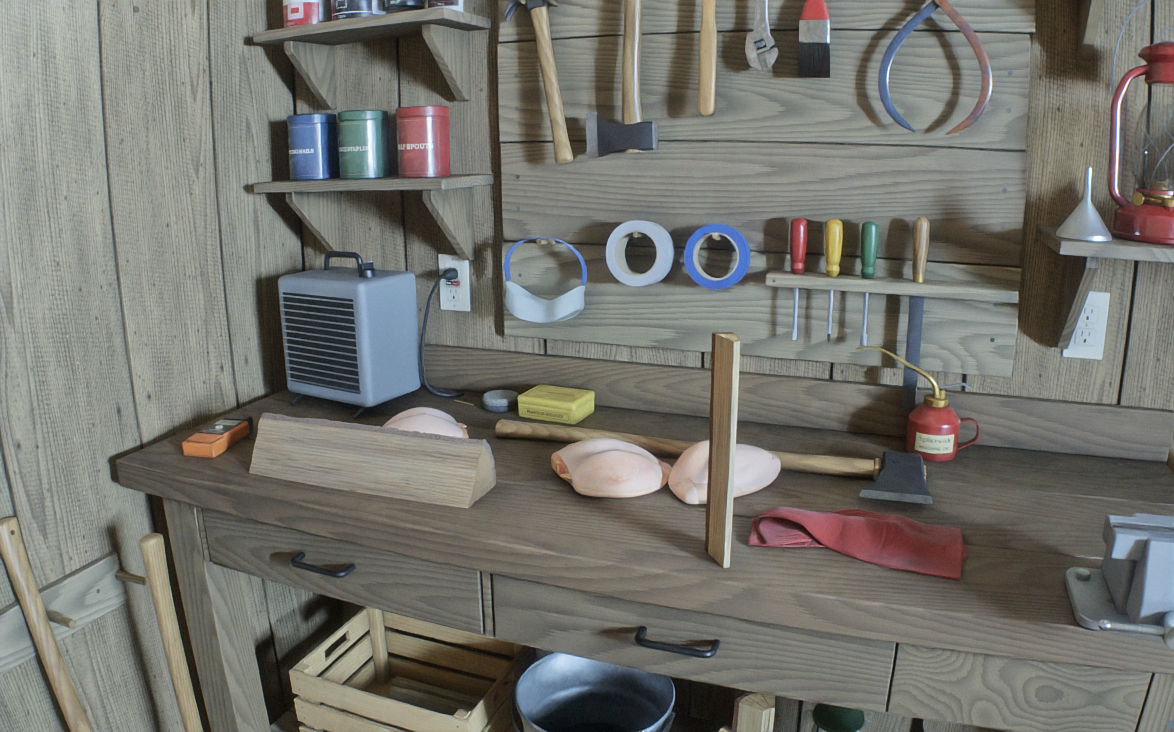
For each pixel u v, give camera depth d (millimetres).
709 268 1512
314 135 1617
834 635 999
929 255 1366
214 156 1581
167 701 1541
